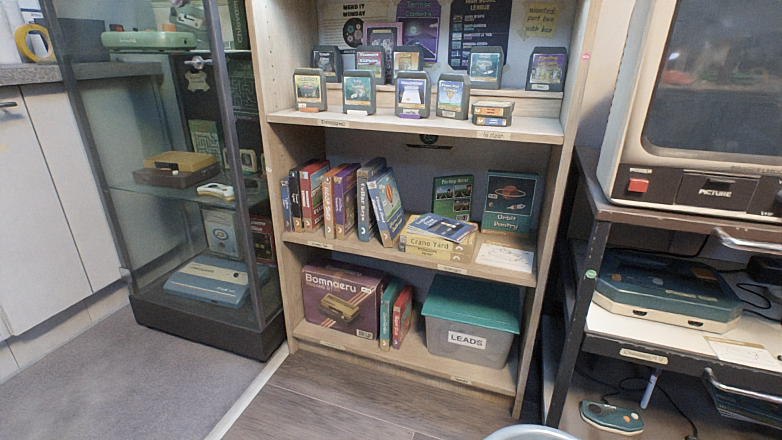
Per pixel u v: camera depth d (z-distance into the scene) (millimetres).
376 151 1186
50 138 1101
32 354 1190
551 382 945
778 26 480
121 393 1095
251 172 1281
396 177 1196
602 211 607
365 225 1012
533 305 883
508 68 976
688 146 563
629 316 752
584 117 989
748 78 508
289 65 1000
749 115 522
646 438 812
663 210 604
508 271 901
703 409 877
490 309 1056
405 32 1027
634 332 710
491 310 1052
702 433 823
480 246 1013
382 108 1036
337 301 1161
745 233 553
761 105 514
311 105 970
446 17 981
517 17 929
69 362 1201
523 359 946
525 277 878
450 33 990
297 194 1032
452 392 1104
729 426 838
